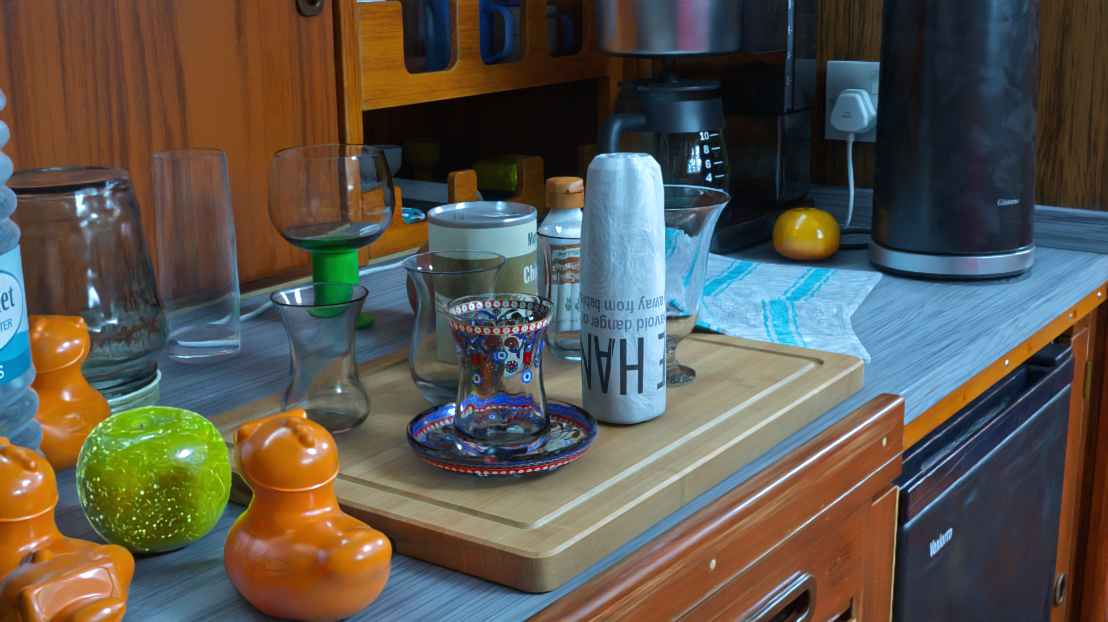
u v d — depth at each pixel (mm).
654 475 765
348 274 1151
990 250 1270
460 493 744
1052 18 1394
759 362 971
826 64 1553
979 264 1270
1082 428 1445
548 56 1587
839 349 1063
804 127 1511
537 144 1790
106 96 1122
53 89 1081
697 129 1384
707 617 748
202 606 666
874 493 921
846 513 886
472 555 690
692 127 1382
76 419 842
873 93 1497
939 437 1148
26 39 1056
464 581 689
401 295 1270
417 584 687
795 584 867
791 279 1290
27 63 1060
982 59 1234
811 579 881
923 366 1029
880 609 1035
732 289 1237
